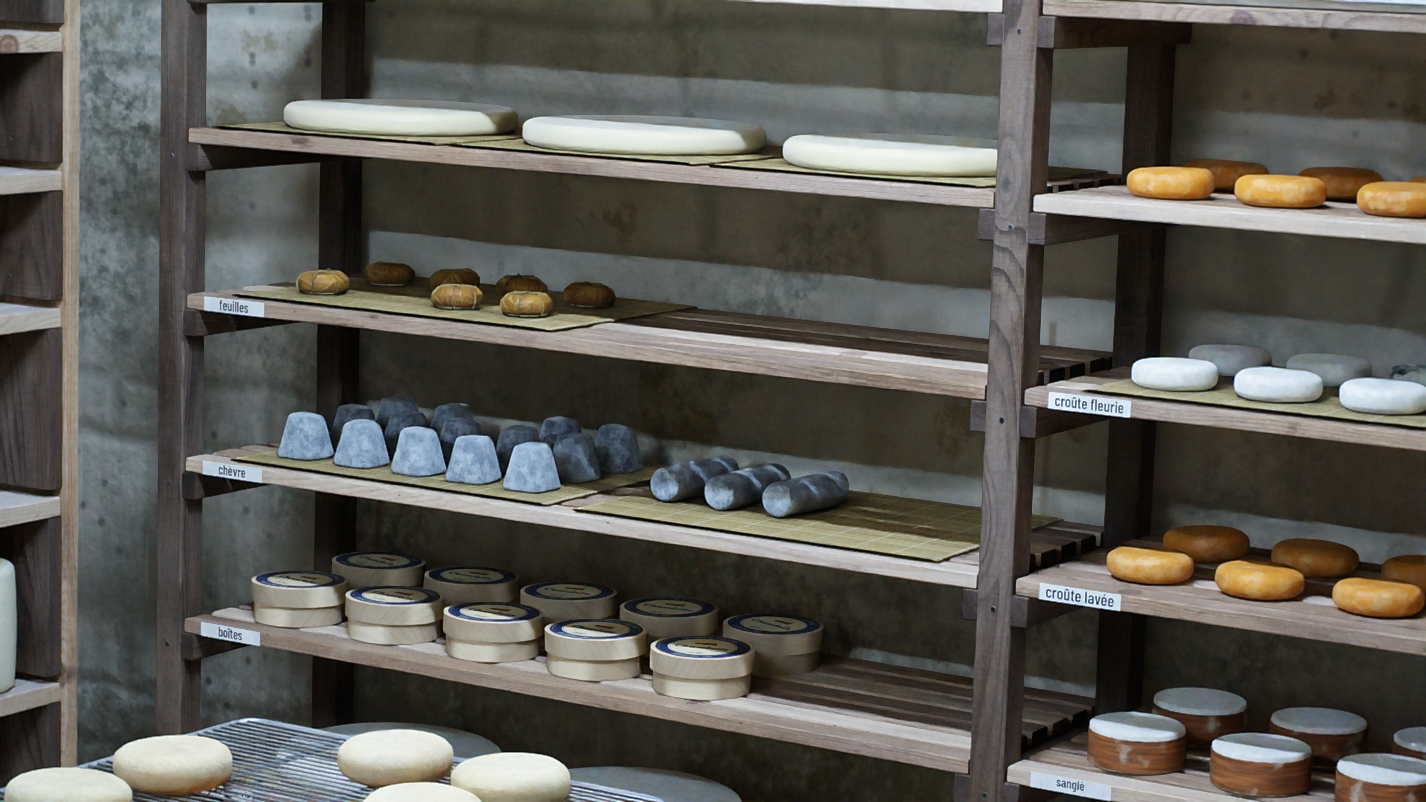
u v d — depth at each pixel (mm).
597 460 4689
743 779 4878
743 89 4752
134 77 5356
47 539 4826
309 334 5226
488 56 4981
